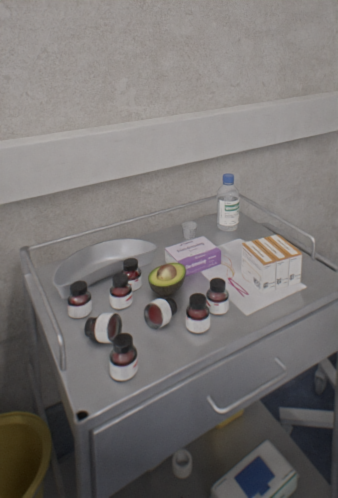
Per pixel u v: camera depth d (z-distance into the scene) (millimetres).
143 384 691
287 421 1442
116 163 1089
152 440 705
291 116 1393
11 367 1109
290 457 1152
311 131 1458
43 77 1015
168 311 803
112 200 1172
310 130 1455
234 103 1337
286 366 818
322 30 1483
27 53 986
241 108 1299
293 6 1392
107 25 1074
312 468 1127
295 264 925
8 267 1056
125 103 1139
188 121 1183
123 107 1138
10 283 1066
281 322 837
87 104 1084
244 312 849
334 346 938
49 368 1167
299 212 1598
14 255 1058
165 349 760
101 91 1097
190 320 792
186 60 1215
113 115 1127
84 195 1126
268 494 1025
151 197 1238
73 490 1084
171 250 1005
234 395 792
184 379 728
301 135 1436
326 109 1478
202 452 1163
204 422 763
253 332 800
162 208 1266
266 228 1177
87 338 787
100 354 751
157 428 706
